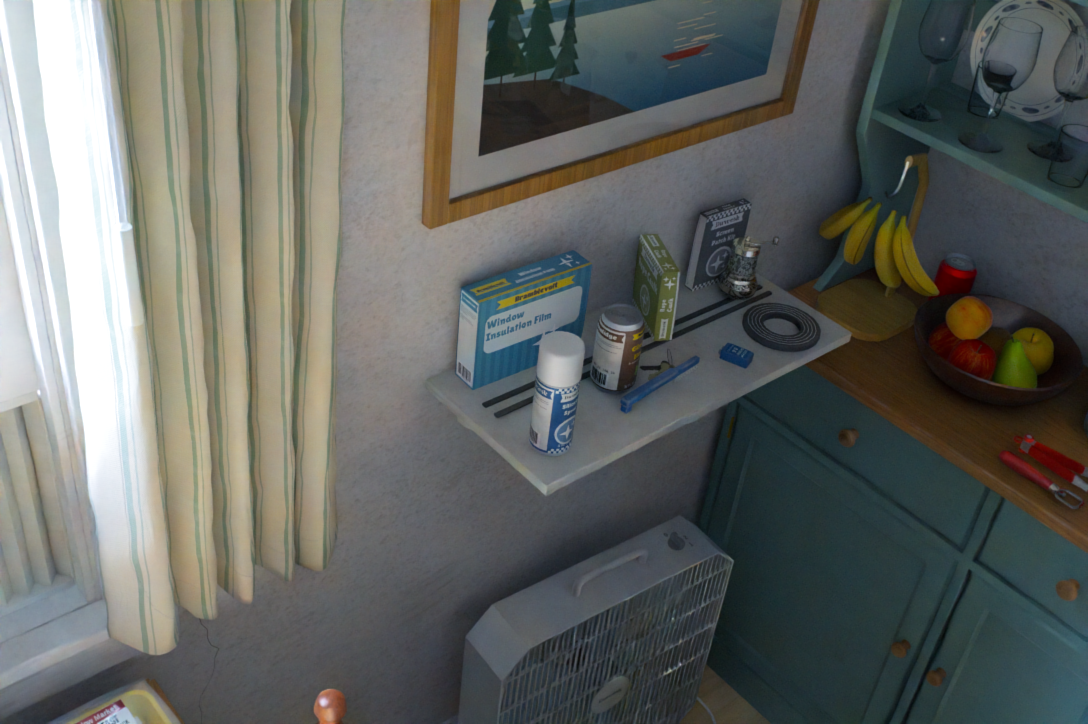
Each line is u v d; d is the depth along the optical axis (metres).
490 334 1.650
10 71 1.082
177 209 1.094
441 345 1.687
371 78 1.367
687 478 2.389
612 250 1.835
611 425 1.658
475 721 2.087
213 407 1.316
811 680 2.369
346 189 1.427
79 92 0.985
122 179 1.026
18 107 1.100
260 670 1.799
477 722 2.081
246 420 1.308
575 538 2.218
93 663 1.533
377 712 2.078
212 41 1.030
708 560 2.159
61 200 1.081
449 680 2.184
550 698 2.160
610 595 2.056
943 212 2.243
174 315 1.174
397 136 1.436
